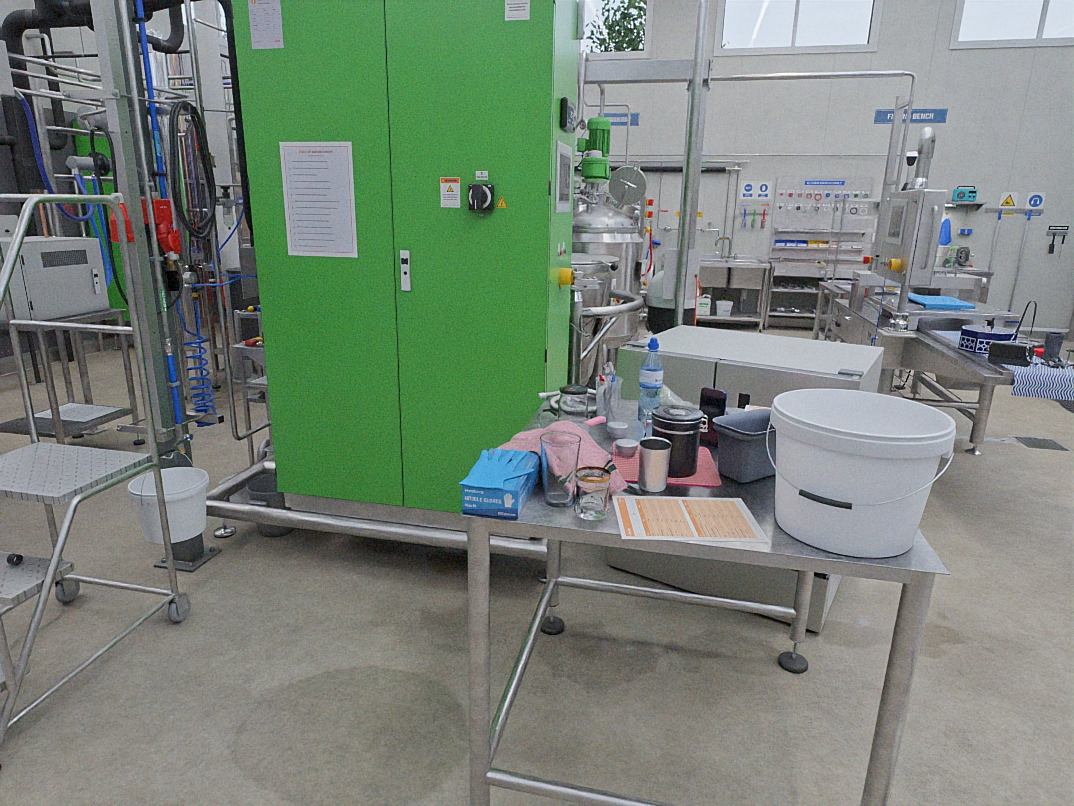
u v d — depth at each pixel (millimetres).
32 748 1990
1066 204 8385
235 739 2036
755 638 2559
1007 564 3131
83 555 3072
